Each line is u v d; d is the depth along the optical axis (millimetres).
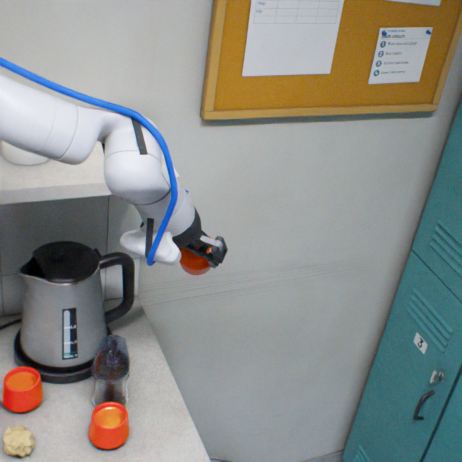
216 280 1633
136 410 1277
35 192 1060
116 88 1253
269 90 1377
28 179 1069
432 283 1771
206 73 1302
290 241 1667
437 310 1766
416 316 1846
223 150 1432
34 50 1152
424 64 1514
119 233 1422
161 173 883
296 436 2163
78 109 817
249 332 1789
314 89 1423
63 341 1258
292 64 1363
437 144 1700
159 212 960
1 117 763
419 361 1858
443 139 1699
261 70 1341
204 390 1841
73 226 1364
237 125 1412
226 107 1356
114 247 1436
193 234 1056
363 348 2052
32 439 1164
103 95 1250
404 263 1909
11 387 1207
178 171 1413
